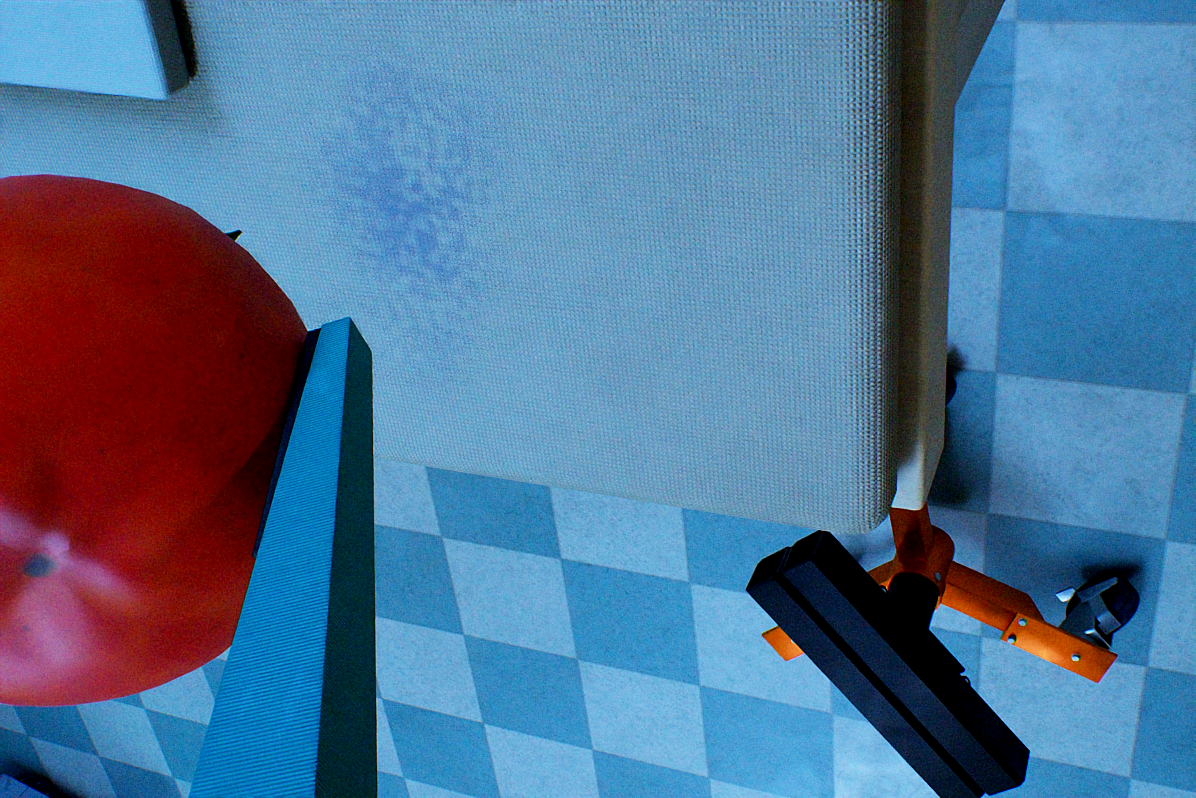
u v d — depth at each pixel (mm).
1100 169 1097
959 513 1339
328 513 120
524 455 289
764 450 262
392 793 2028
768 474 265
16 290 123
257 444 133
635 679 1668
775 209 233
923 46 227
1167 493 1235
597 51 229
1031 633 1264
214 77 265
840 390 248
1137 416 1205
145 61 257
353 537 122
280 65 257
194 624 138
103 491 125
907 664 1149
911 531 1259
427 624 1770
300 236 279
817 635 1171
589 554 1578
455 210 260
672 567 1536
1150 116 1059
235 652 111
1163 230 1104
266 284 144
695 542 1501
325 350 141
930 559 1275
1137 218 1107
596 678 1696
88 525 126
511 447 289
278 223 280
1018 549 1335
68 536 126
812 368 248
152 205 137
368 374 143
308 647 108
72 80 267
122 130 283
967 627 1415
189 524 130
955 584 1275
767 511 271
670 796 1768
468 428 291
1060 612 1357
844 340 242
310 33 251
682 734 1690
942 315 272
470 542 1648
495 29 235
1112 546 1290
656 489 279
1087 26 1040
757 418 259
